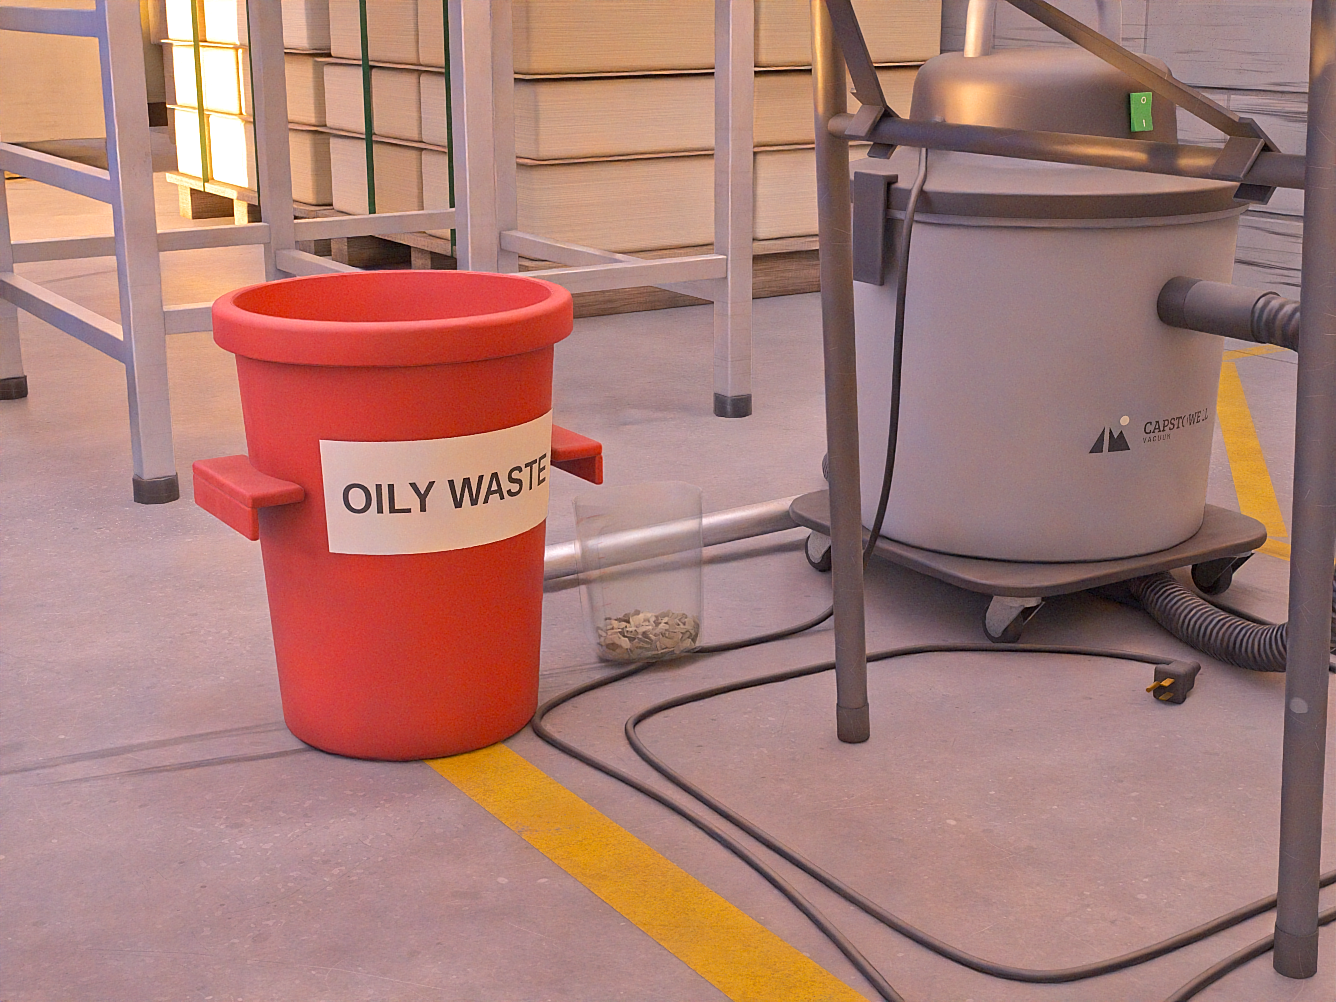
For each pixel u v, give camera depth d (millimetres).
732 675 1718
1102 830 1404
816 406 2785
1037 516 1766
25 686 1700
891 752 1546
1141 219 1680
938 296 1740
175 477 2294
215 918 1279
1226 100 3320
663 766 1502
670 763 1527
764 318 3500
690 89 3521
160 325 2242
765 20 3572
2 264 2810
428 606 1486
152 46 7967
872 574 2005
